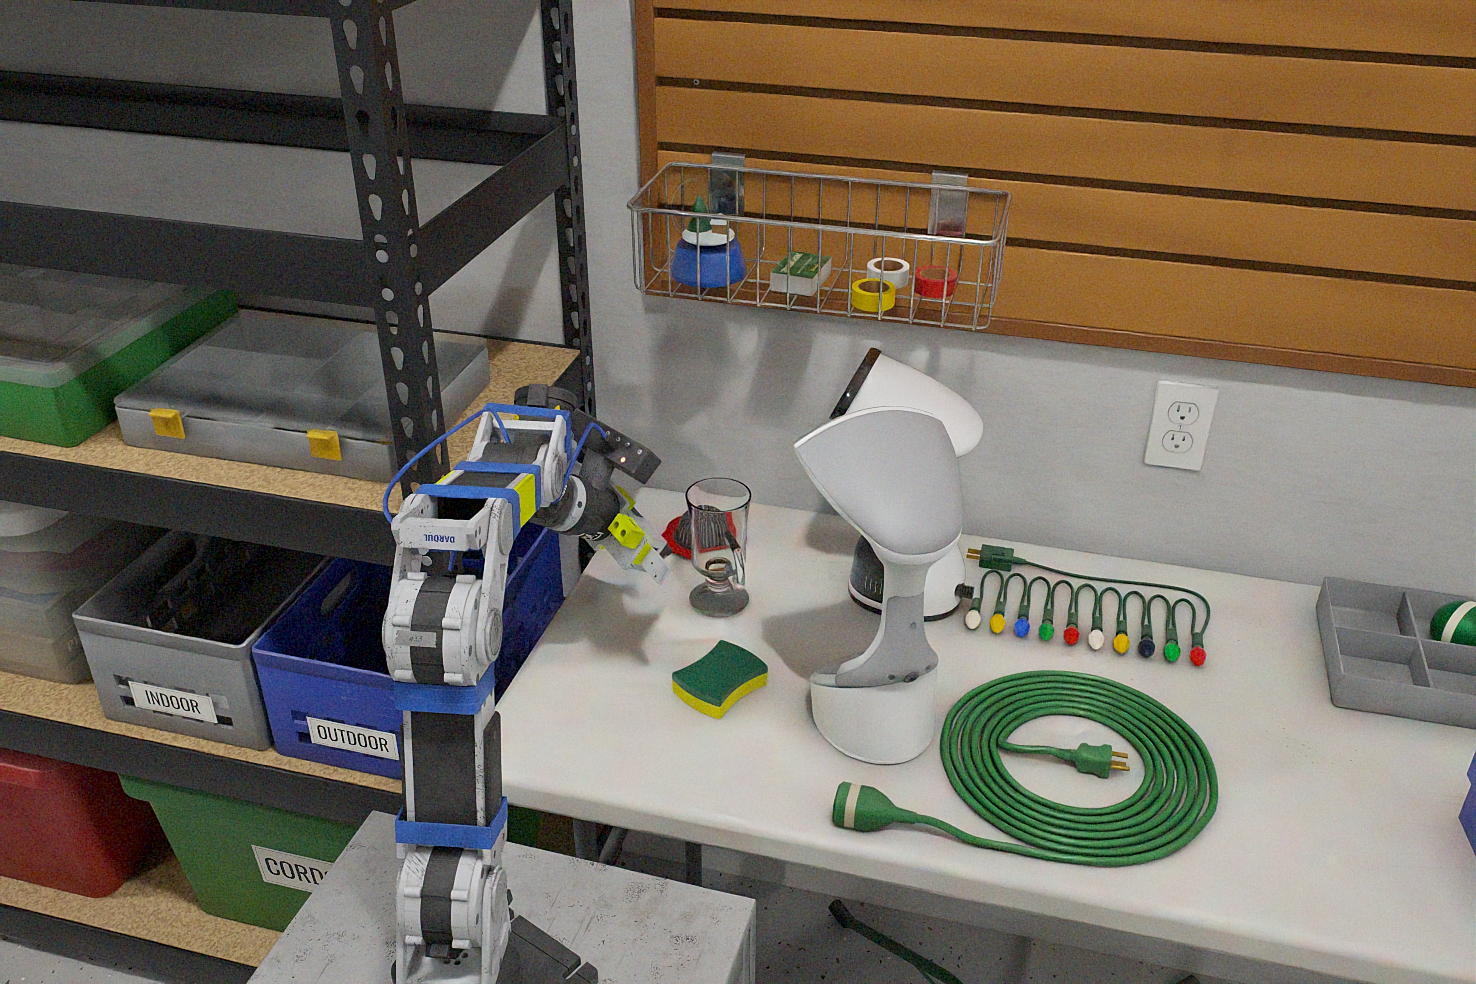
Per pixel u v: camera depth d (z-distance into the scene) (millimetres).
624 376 1760
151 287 1704
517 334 1772
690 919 1238
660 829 1304
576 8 1524
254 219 1790
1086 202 1463
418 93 1631
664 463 1815
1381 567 1611
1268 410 1548
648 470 1312
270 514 1428
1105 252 1500
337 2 1105
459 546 981
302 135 1690
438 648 977
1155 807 1281
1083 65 1391
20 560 1782
